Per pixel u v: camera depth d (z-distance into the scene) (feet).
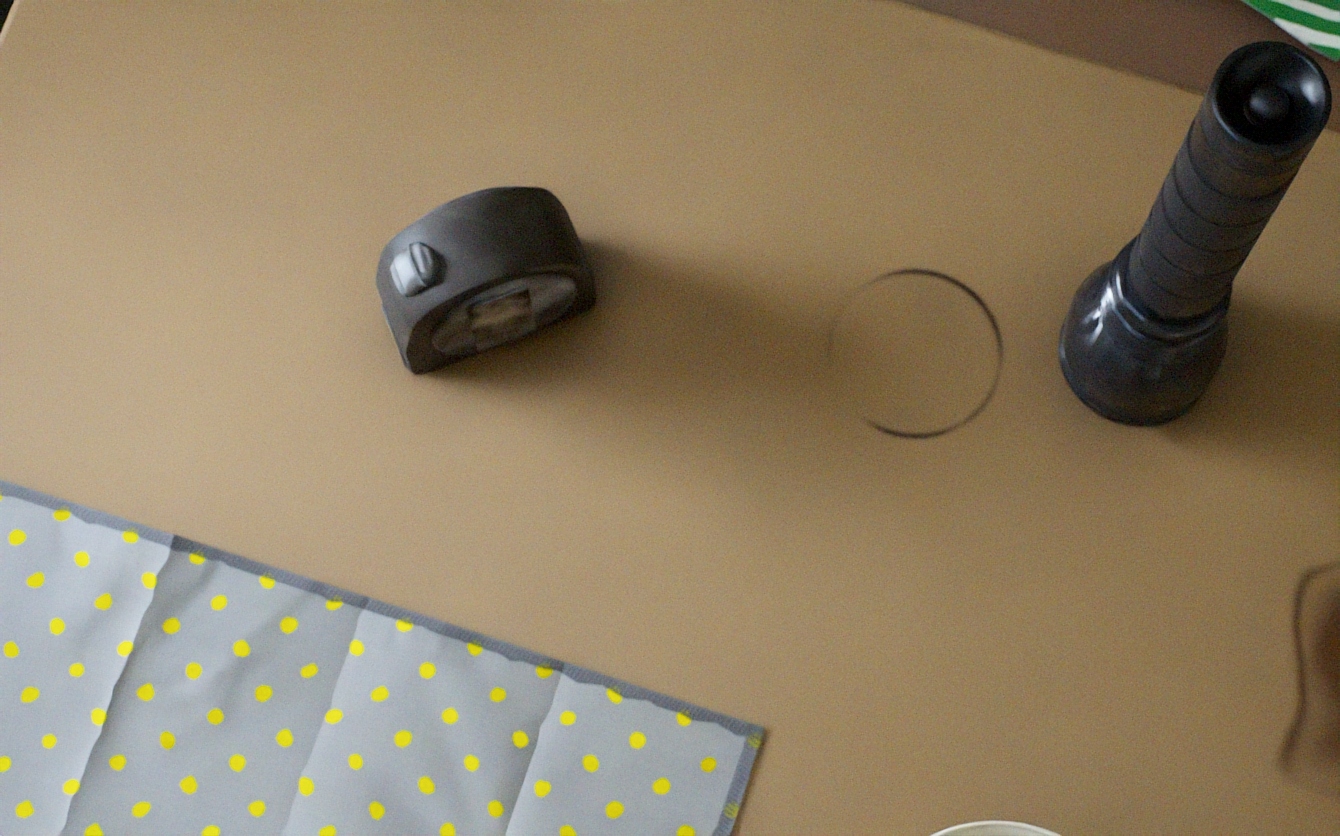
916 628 2.915
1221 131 2.284
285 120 3.088
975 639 2.912
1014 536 2.944
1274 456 2.969
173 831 2.852
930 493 2.959
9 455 2.976
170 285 3.032
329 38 3.118
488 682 2.898
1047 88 3.096
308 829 2.852
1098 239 3.043
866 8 3.125
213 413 2.988
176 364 3.005
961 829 2.491
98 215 3.056
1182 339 2.753
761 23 3.121
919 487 2.961
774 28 3.119
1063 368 2.981
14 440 2.980
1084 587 2.928
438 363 2.975
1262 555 2.937
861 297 3.024
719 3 3.128
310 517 2.954
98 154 3.077
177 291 3.030
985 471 2.965
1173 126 3.082
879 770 2.871
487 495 2.960
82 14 3.128
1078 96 3.093
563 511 2.955
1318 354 3.002
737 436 2.978
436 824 2.852
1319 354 3.002
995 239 3.043
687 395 2.992
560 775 2.868
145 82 3.103
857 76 3.101
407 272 2.815
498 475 2.967
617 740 2.879
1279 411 2.984
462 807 2.857
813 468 2.967
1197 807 2.859
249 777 2.868
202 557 2.939
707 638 2.913
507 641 2.913
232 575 2.933
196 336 3.014
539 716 2.887
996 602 2.923
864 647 2.910
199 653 2.908
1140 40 4.145
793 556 2.939
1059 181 3.063
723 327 3.015
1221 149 2.308
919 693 2.895
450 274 2.806
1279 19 4.082
